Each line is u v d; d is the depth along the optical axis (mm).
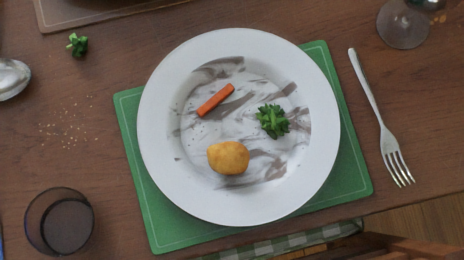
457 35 1023
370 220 1716
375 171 978
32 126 977
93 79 993
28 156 968
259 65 982
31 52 999
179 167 945
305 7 1025
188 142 966
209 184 947
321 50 1006
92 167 967
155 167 940
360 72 1003
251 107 979
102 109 985
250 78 988
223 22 1017
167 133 955
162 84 965
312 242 1211
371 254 997
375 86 1004
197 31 1013
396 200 971
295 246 1208
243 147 934
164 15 1016
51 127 977
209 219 927
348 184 967
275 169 962
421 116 997
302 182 943
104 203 958
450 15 1030
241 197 939
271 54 980
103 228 951
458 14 1030
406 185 975
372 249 1025
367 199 970
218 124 973
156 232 946
